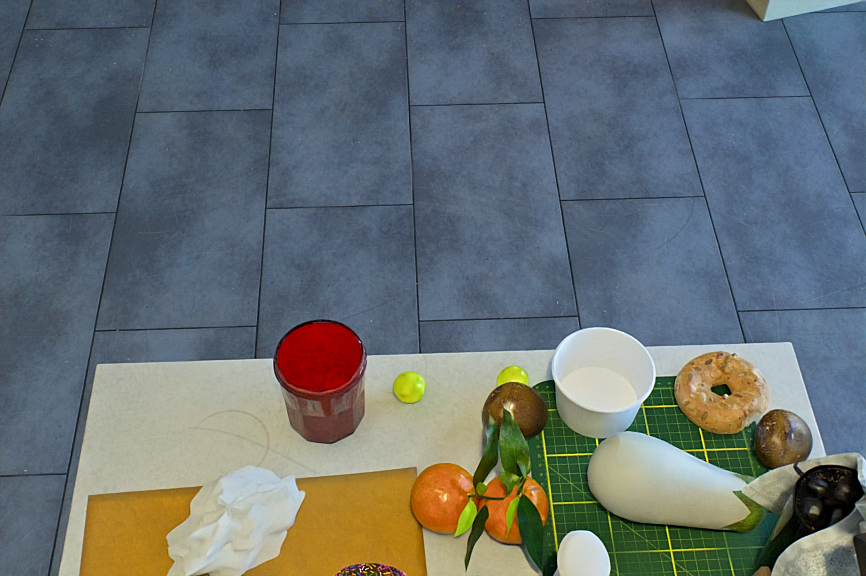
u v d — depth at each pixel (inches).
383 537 39.46
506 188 91.84
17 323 82.64
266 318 83.08
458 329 82.54
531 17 106.35
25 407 77.95
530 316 83.36
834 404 78.53
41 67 101.24
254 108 97.89
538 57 102.57
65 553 39.01
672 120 97.24
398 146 94.94
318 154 94.26
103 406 42.90
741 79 100.78
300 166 93.33
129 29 104.82
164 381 43.66
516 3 107.73
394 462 41.41
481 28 105.24
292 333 40.47
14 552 70.98
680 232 88.85
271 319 83.02
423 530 39.65
